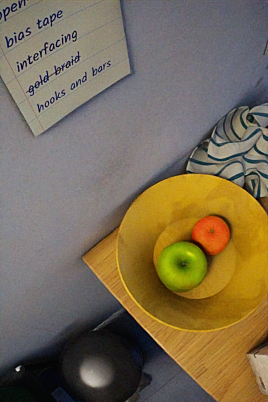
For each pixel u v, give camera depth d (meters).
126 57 0.236
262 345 0.395
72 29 0.180
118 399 0.704
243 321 0.425
